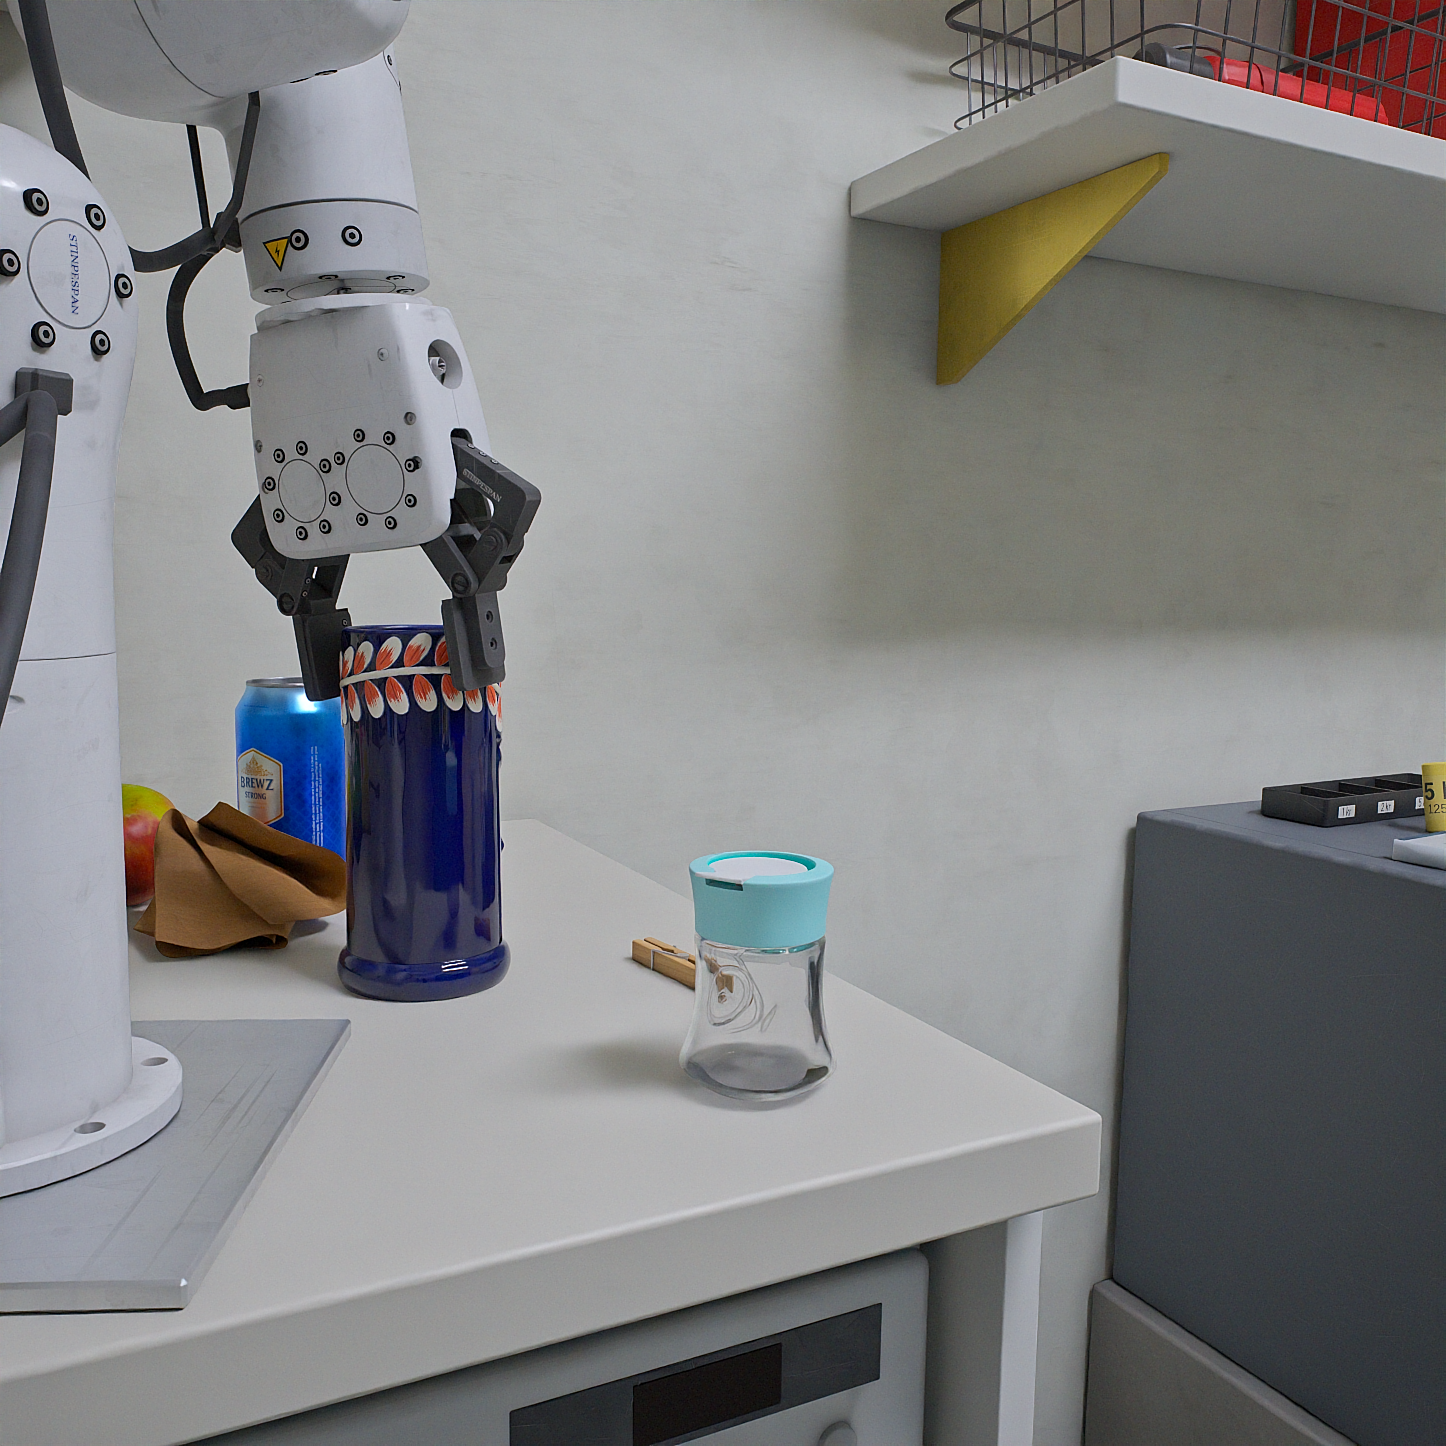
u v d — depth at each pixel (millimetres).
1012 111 909
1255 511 1357
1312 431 1383
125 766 887
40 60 391
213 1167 400
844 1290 496
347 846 593
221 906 662
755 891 460
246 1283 351
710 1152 435
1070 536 1246
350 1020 556
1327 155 917
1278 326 1343
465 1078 495
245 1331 336
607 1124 456
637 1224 388
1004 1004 1273
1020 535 1219
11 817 384
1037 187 1003
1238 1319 1217
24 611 297
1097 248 1185
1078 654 1267
